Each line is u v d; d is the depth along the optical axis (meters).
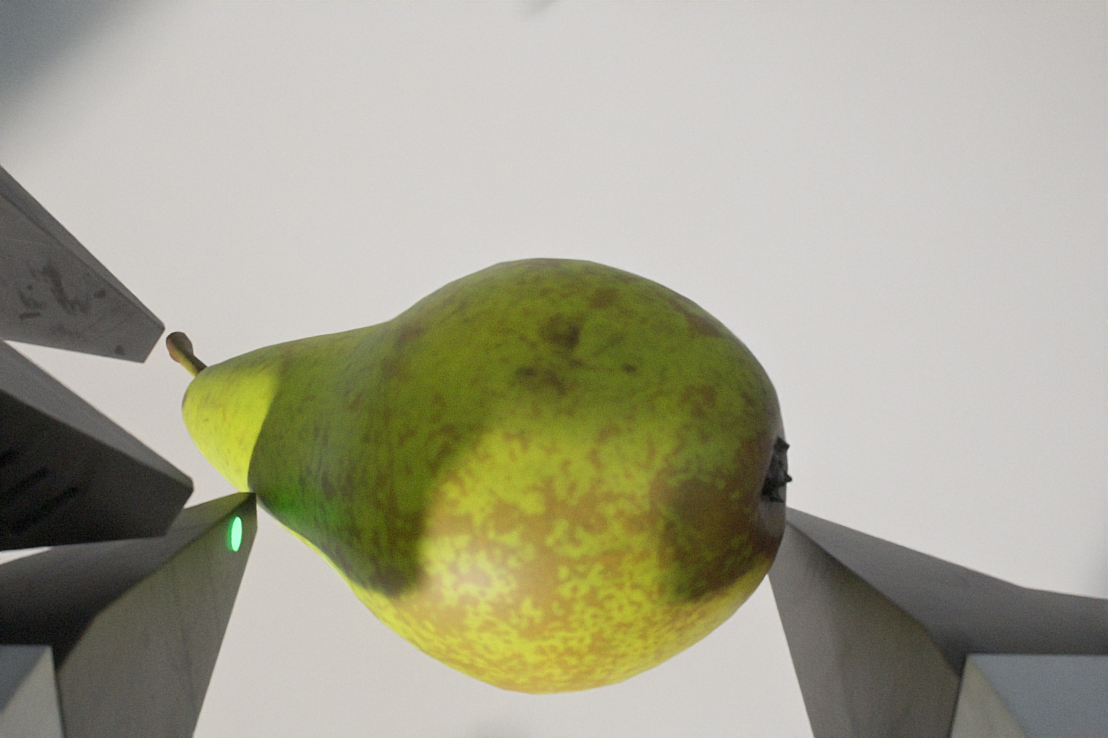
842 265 0.258
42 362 0.227
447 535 0.106
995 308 0.262
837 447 0.248
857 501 0.245
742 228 0.257
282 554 0.225
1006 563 0.247
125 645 0.090
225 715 0.216
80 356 0.228
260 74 0.249
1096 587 0.249
